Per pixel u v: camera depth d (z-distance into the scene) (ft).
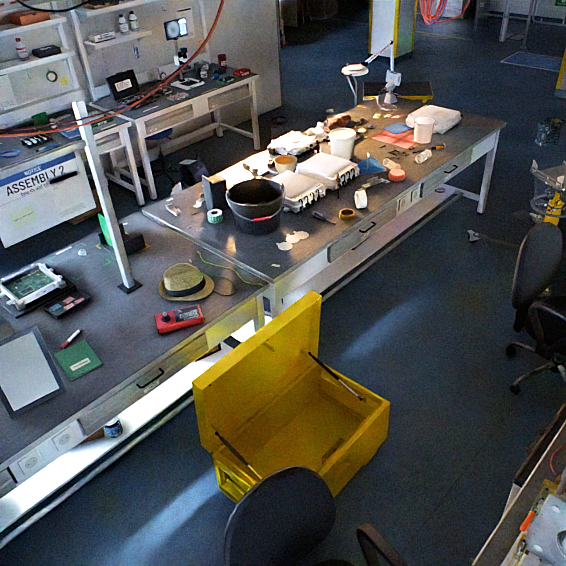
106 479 9.884
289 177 12.021
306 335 9.963
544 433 7.820
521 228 15.657
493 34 31.817
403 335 12.441
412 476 9.628
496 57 28.352
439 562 8.445
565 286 13.524
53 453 7.643
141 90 18.219
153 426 10.086
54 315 9.072
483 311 12.948
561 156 19.101
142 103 16.929
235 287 9.552
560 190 13.077
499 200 16.949
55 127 15.786
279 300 10.236
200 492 9.587
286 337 9.406
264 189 11.197
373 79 26.569
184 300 9.337
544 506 4.909
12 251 16.025
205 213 11.620
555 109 22.471
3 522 8.651
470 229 15.747
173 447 10.356
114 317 9.075
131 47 17.877
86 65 16.909
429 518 9.009
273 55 22.755
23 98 16.032
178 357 8.710
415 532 8.835
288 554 6.667
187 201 12.072
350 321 12.902
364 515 9.105
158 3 18.138
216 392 8.464
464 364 11.652
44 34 15.778
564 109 22.424
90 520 9.275
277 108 24.128
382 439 9.805
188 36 19.270
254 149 20.833
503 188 17.528
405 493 9.380
